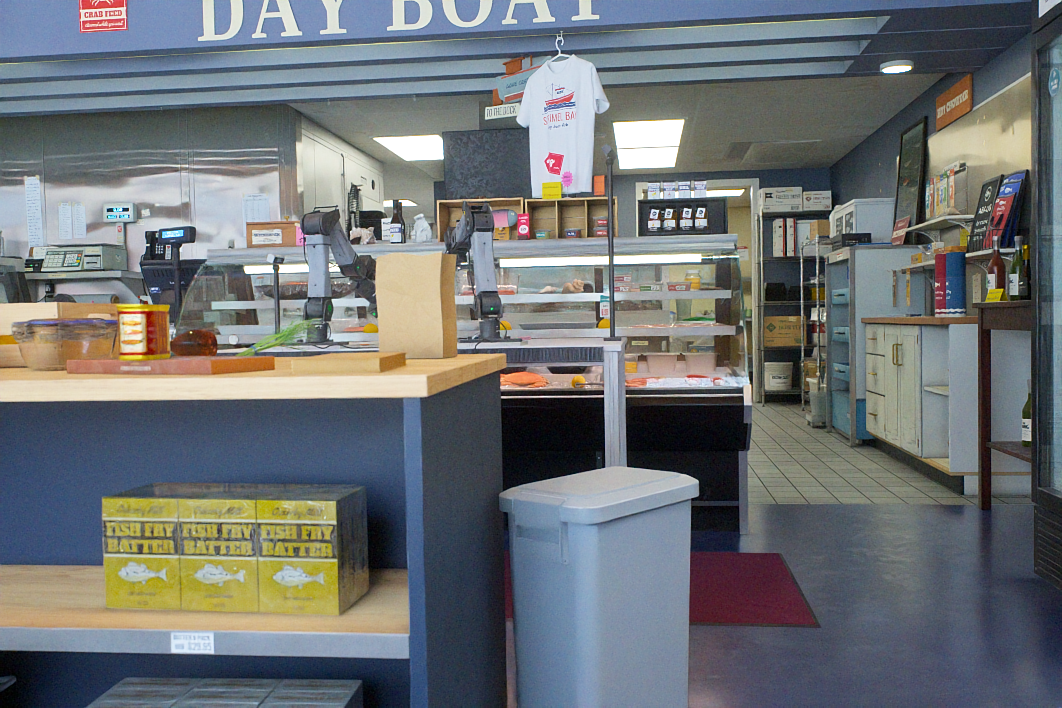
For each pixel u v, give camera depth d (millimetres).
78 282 7207
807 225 9885
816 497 4965
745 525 4153
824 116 7596
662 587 1986
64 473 1781
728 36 5000
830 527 4265
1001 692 2387
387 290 1877
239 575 1465
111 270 6789
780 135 8365
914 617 2986
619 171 10244
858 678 2497
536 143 4841
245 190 7033
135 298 7160
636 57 5450
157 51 4977
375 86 6032
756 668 2582
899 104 7211
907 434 5667
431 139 8173
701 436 4034
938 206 6176
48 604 1534
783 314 10342
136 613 1477
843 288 7627
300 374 1386
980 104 5678
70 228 7197
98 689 1789
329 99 6120
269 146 7001
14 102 6308
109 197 7154
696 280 4610
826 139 8601
